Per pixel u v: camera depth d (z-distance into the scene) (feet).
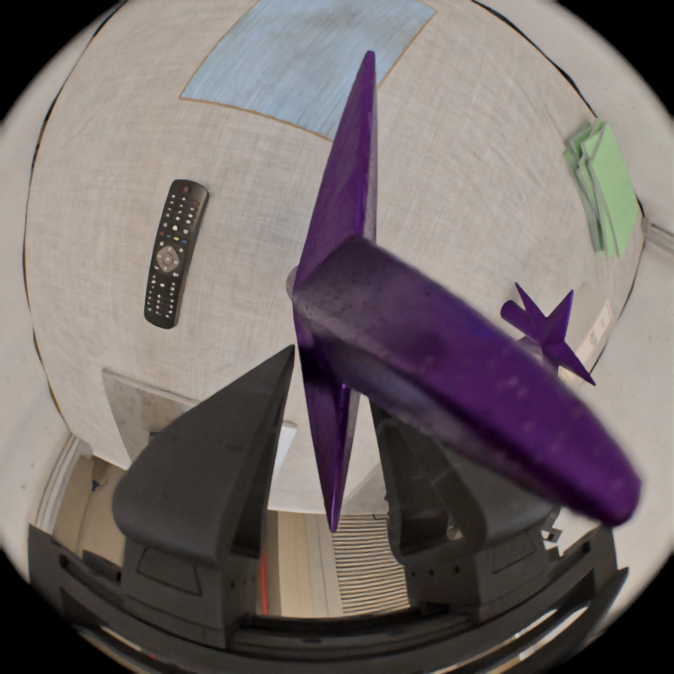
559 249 1.023
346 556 3.091
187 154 0.665
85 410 1.187
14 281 0.541
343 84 0.605
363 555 3.181
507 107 0.636
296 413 1.338
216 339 1.062
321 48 0.501
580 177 0.713
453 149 0.766
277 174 0.771
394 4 0.333
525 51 0.384
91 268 0.780
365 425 1.456
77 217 0.638
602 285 1.193
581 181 0.729
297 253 0.930
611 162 0.536
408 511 0.199
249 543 0.175
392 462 0.231
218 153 0.692
